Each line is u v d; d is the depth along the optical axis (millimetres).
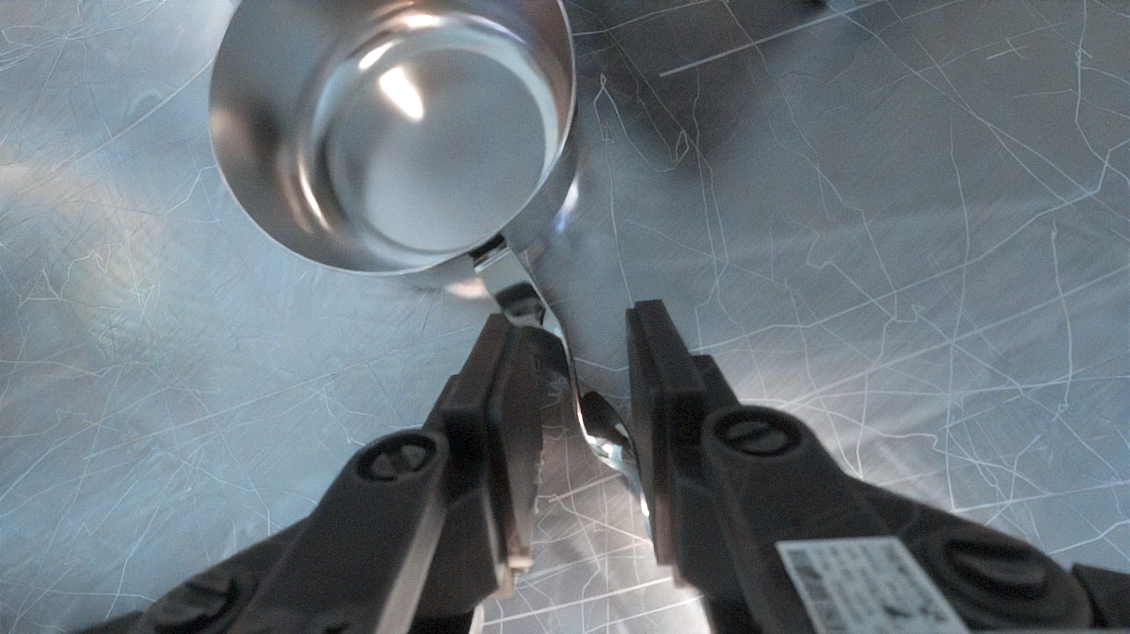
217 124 98
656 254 117
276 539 56
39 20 141
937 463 107
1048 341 107
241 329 127
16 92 140
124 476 127
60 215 135
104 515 126
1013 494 105
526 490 81
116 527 126
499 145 122
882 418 109
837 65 116
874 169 113
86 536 127
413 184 124
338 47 121
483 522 62
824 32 117
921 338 109
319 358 124
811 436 54
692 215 117
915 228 111
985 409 107
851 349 111
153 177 133
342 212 124
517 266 91
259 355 126
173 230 131
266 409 124
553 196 99
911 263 111
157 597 123
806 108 116
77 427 129
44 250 135
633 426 104
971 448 106
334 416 122
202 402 126
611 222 119
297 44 113
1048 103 110
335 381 123
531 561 73
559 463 115
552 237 120
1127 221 107
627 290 117
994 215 110
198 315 128
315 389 123
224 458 124
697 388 62
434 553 57
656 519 70
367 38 123
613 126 121
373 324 123
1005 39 113
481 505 61
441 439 61
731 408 61
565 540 114
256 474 123
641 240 118
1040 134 110
